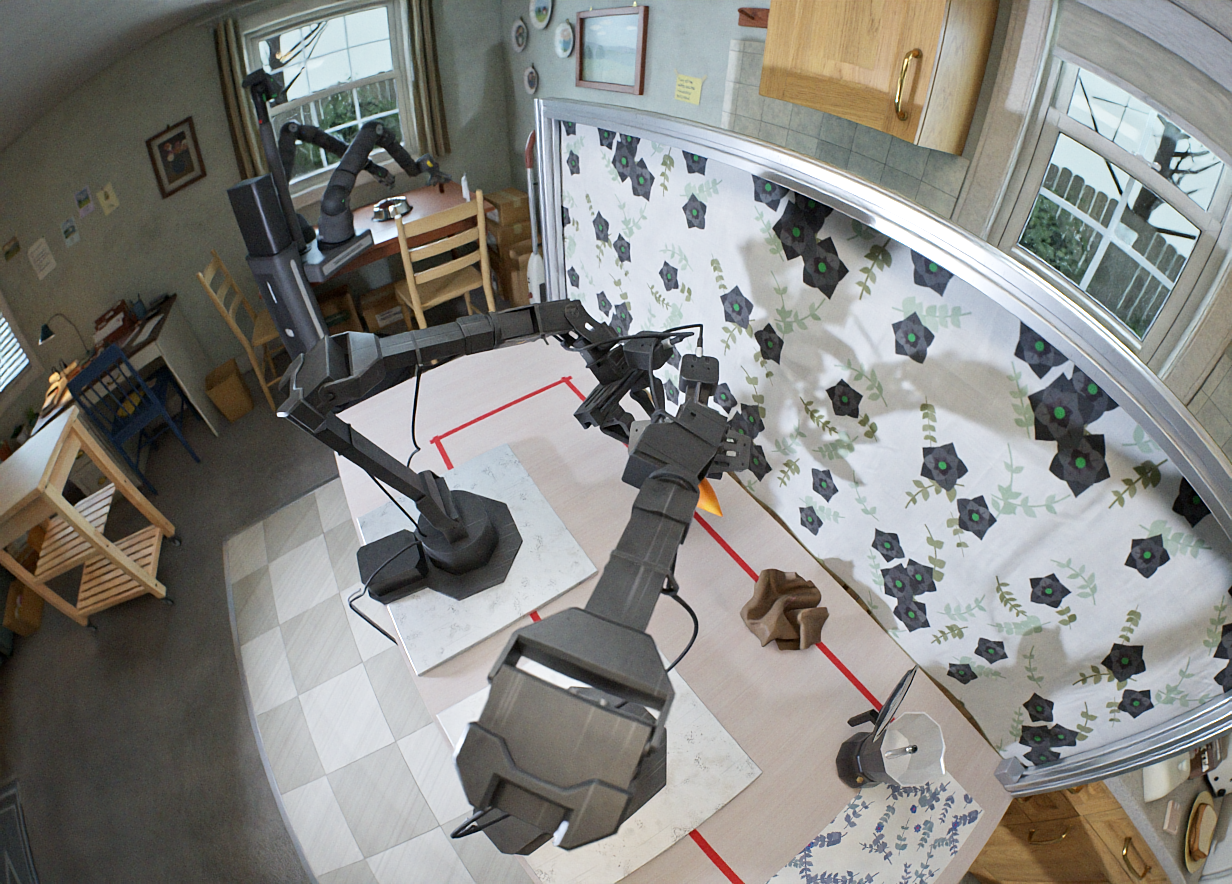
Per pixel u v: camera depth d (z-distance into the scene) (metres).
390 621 0.669
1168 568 0.238
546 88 1.830
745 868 0.449
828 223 0.477
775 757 0.561
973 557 0.489
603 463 0.913
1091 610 0.342
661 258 0.784
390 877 0.816
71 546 0.809
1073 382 0.305
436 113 1.909
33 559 0.964
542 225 0.997
